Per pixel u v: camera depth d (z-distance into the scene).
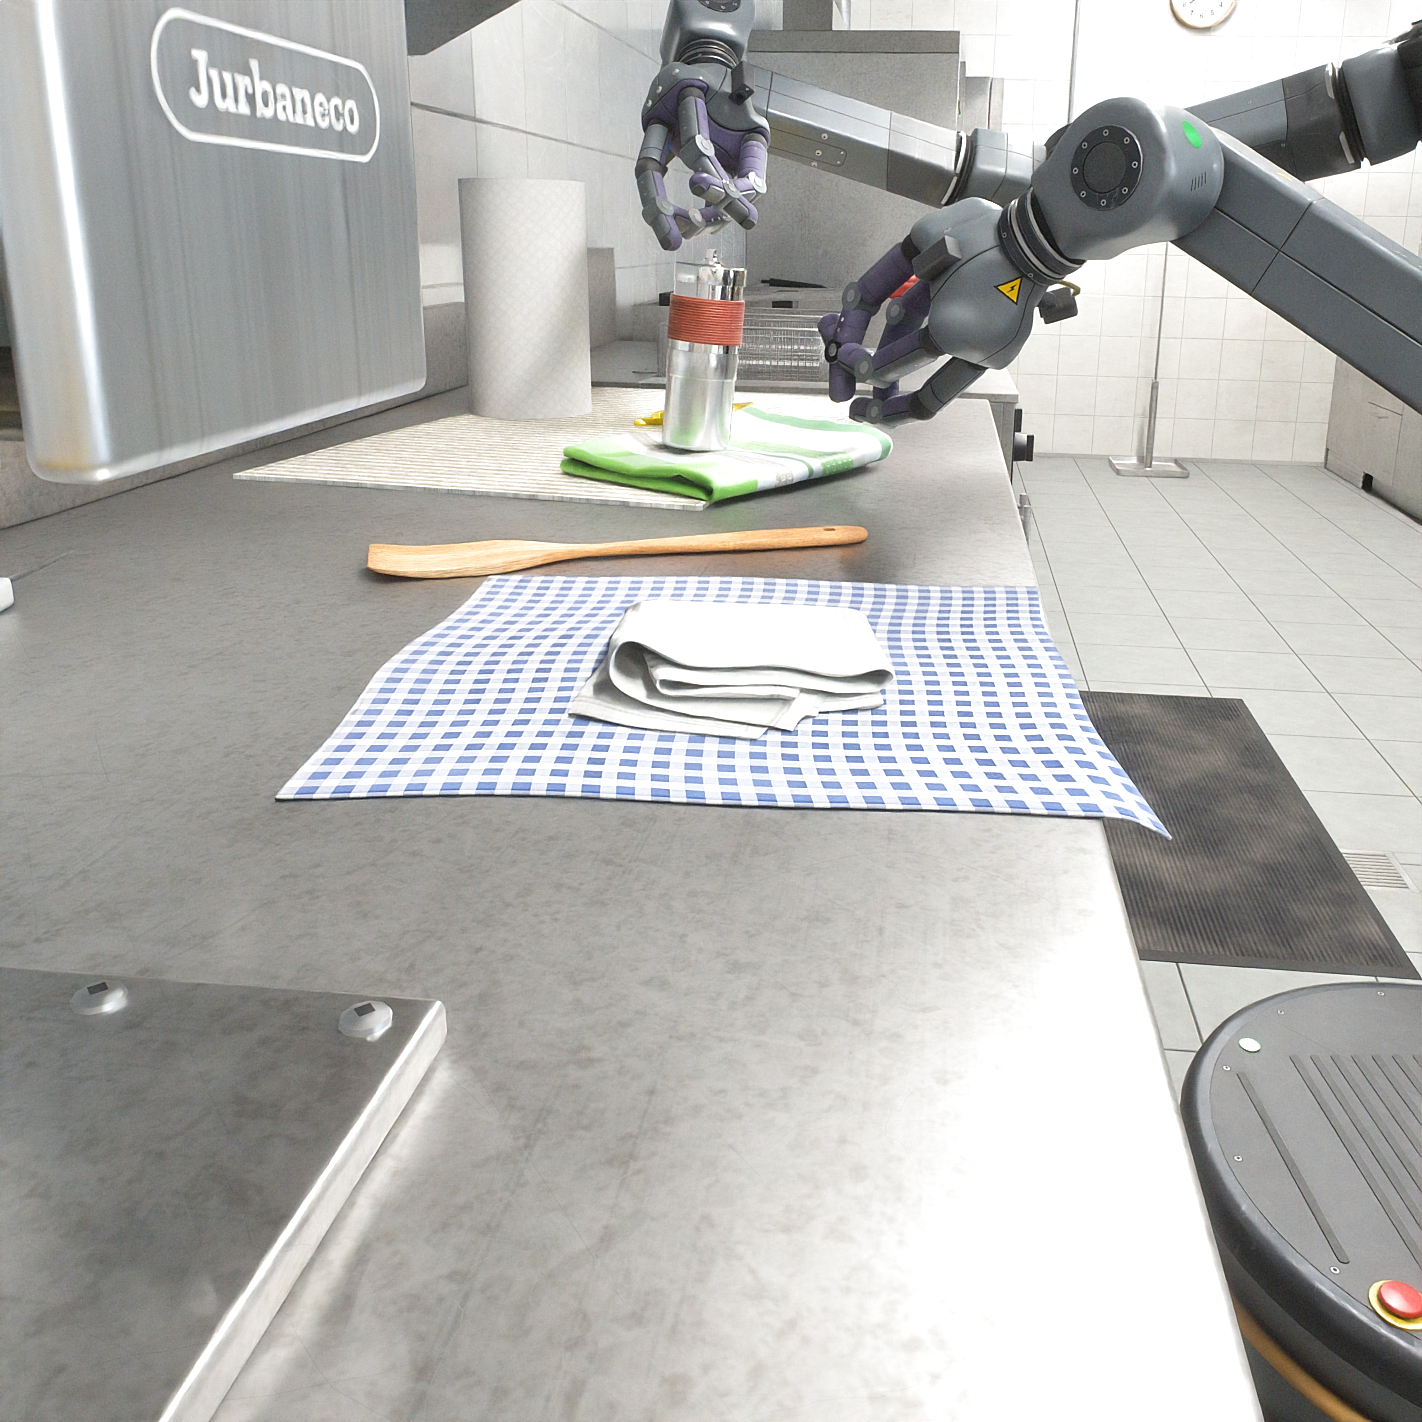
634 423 1.206
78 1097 0.258
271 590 0.658
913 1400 0.207
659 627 0.536
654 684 0.506
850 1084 0.284
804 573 0.711
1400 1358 0.960
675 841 0.396
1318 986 1.432
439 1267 0.232
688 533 0.800
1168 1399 0.208
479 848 0.389
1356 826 2.399
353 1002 0.291
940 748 0.470
